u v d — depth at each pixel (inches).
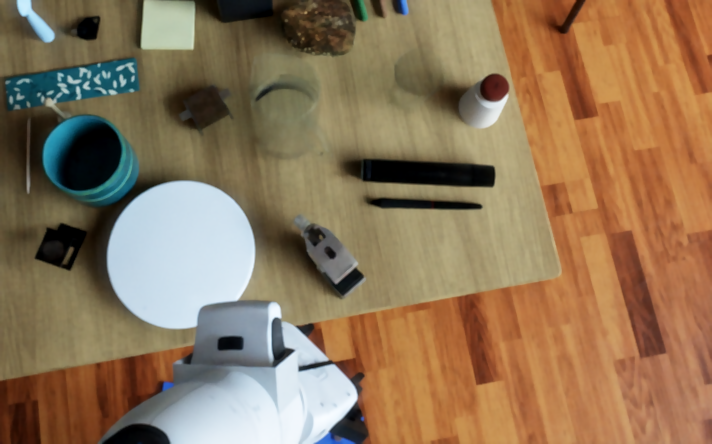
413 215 44.74
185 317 41.39
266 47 47.33
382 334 71.34
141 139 45.47
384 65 47.25
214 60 46.99
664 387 70.85
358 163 45.49
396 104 46.58
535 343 71.56
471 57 47.58
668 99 78.68
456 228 44.61
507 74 47.35
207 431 19.23
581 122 77.69
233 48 47.24
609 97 78.53
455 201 45.05
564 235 74.45
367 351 70.88
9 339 42.12
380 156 45.65
